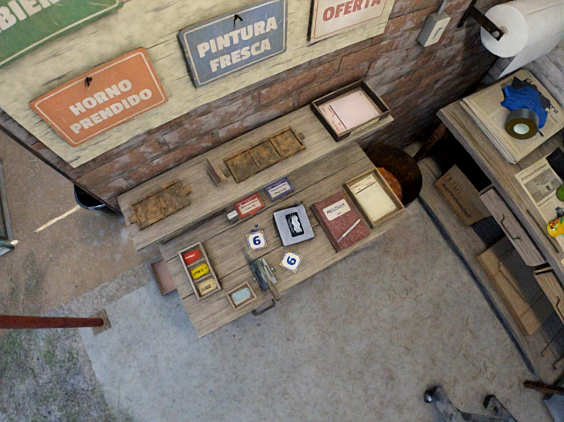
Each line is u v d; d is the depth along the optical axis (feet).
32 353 5.660
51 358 5.651
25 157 7.374
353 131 3.248
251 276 3.879
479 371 5.640
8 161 7.335
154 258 6.484
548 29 3.028
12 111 1.584
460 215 6.213
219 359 5.776
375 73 3.631
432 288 6.286
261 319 6.064
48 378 5.495
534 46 3.210
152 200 3.029
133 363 5.699
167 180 3.123
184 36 1.796
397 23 2.929
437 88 5.170
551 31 3.087
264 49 2.235
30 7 1.150
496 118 4.316
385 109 3.356
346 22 2.400
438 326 6.001
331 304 6.178
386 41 3.137
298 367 5.739
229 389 5.576
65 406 5.312
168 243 4.020
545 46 3.459
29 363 5.578
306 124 3.377
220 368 5.715
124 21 1.548
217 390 5.564
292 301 6.196
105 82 1.767
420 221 6.825
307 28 2.335
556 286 3.895
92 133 2.044
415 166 5.736
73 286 6.217
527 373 5.573
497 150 4.290
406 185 6.252
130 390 5.506
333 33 2.446
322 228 4.099
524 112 3.848
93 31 1.494
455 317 6.060
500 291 5.637
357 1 2.242
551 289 4.006
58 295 6.134
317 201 4.250
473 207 5.742
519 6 2.897
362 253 6.559
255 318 6.070
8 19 1.128
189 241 4.033
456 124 4.440
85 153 2.242
